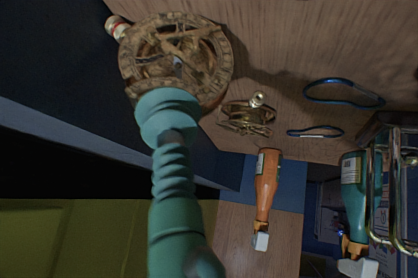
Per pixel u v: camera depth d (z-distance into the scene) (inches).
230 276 61.34
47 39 5.46
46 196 12.95
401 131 10.20
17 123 7.75
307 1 5.67
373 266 15.35
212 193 67.19
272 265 60.31
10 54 4.73
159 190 3.39
